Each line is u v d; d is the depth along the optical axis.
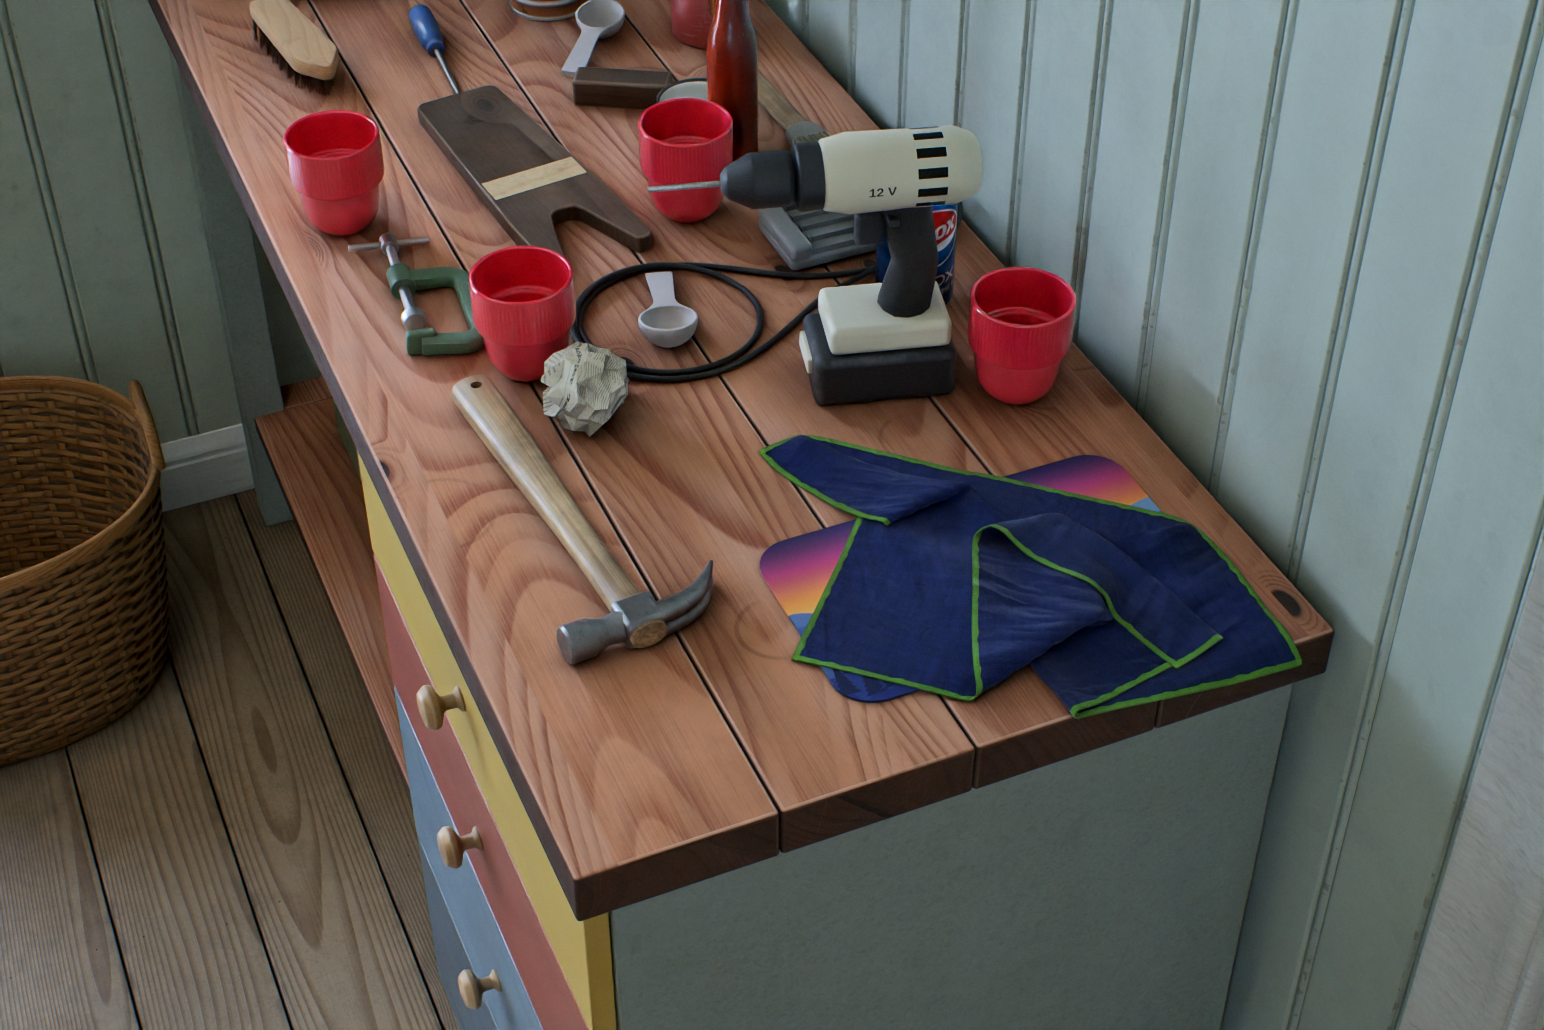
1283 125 1.489
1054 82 1.771
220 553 2.907
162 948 2.420
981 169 1.637
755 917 1.513
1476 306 1.349
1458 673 1.466
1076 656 1.527
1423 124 1.350
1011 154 1.875
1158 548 1.598
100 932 2.436
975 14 1.868
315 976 2.390
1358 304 1.463
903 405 1.743
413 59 2.156
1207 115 1.574
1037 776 1.546
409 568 1.745
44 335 2.755
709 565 1.566
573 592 1.580
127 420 2.666
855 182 1.617
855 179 1.617
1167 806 1.634
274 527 2.946
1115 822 1.619
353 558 2.626
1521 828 1.422
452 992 2.218
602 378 1.680
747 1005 1.571
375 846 2.529
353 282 1.871
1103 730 1.510
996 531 1.608
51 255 2.694
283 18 2.138
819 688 1.508
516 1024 1.857
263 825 2.552
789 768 1.452
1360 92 1.401
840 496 1.652
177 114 2.650
